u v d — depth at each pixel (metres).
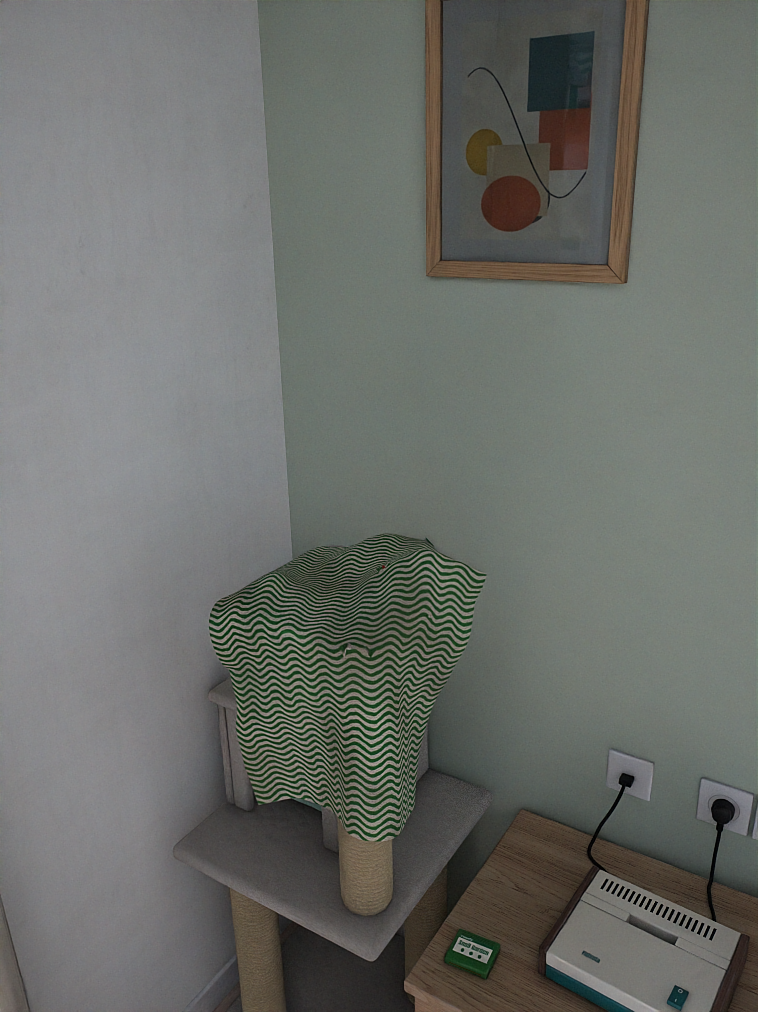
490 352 1.390
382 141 1.376
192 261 1.396
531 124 1.230
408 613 1.120
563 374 1.334
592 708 1.497
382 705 1.095
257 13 1.424
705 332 1.201
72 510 1.276
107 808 1.446
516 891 1.423
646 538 1.345
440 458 1.506
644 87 1.146
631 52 1.125
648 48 1.129
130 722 1.457
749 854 1.420
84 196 1.200
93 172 1.205
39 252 1.155
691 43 1.101
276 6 1.403
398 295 1.449
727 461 1.240
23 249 1.134
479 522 1.503
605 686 1.469
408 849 1.505
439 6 1.241
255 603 1.181
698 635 1.348
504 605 1.530
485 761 1.668
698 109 1.120
